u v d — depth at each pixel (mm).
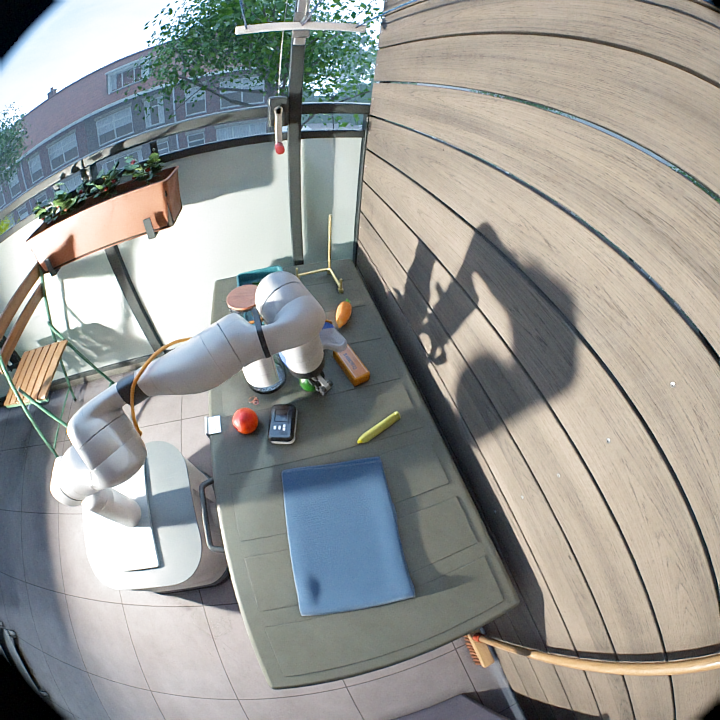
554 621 395
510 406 511
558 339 381
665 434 231
